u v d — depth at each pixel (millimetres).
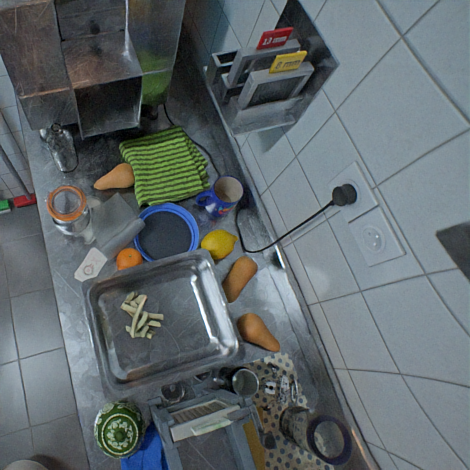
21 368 1625
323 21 571
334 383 761
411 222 502
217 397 641
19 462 1346
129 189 995
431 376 541
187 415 636
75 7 672
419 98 451
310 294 809
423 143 458
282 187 816
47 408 1571
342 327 719
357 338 680
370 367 661
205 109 1080
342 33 540
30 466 1314
